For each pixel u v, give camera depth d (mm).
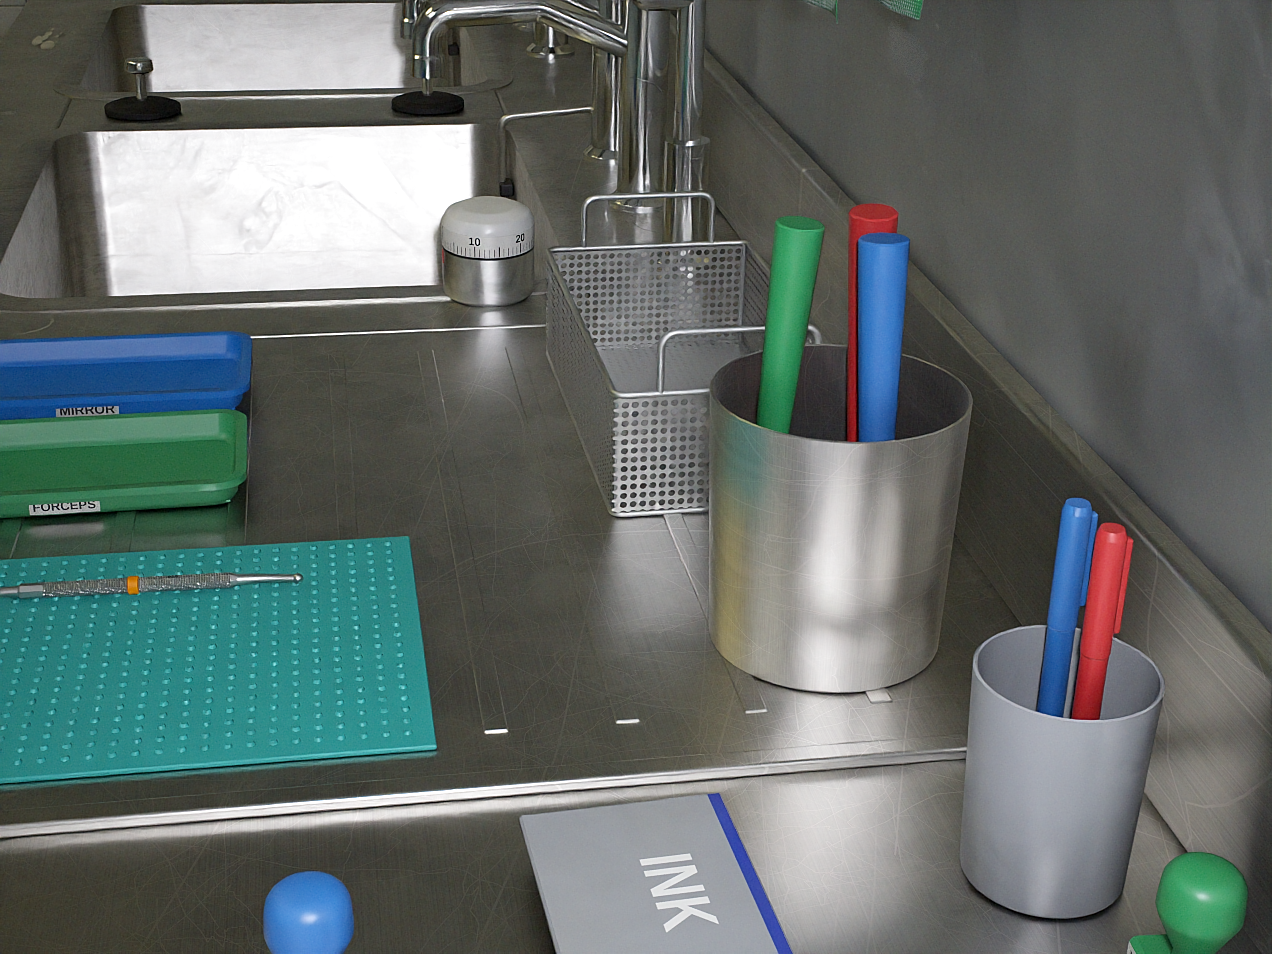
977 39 908
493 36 2025
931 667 810
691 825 671
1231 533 677
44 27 2014
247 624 827
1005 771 635
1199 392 696
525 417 1056
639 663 808
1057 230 822
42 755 729
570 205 1438
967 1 919
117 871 667
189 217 1657
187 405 1042
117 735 743
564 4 1369
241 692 775
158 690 775
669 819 674
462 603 852
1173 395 717
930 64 979
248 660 798
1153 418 736
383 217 1688
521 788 713
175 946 630
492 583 872
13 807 701
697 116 1266
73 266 1634
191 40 2164
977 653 653
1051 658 649
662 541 916
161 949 629
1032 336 857
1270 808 623
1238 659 640
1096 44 771
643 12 1370
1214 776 662
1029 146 849
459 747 745
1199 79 683
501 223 1201
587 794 717
